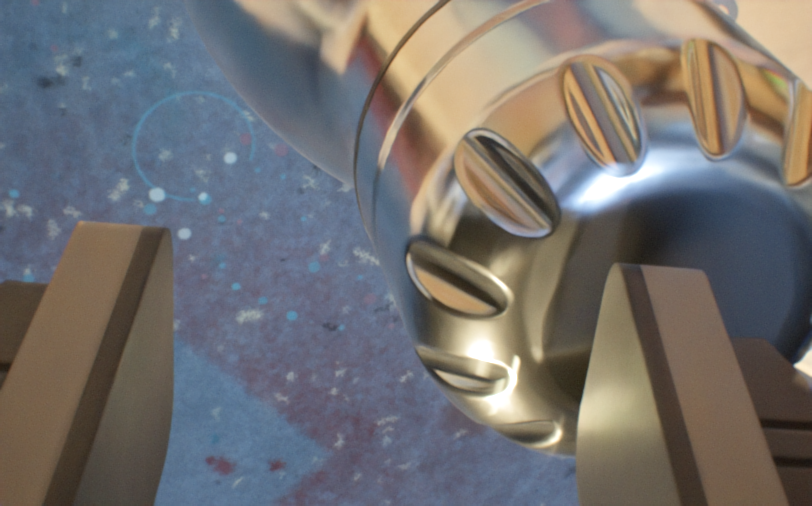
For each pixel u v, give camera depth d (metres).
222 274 1.384
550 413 0.119
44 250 1.322
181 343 1.419
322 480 1.568
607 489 0.098
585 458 0.108
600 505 0.100
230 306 1.408
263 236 1.371
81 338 0.085
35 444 0.076
